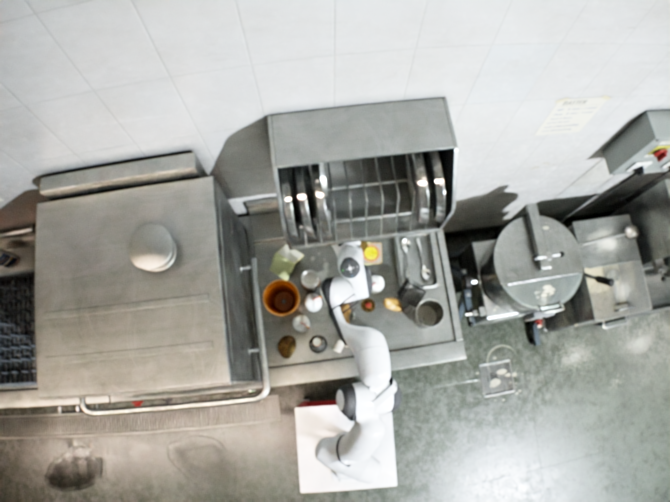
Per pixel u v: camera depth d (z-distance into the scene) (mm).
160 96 1196
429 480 2665
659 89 1482
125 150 1429
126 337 1387
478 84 1367
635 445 2738
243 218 2126
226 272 1534
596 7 1056
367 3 989
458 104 1469
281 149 1347
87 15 867
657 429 2766
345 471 1682
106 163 1484
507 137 1744
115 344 1380
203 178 1523
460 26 1100
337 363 1971
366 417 1544
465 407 2780
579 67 1321
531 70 1318
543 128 1701
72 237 1458
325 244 1658
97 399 1887
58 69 1002
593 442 2741
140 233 1399
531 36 1160
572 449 2728
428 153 1464
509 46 1197
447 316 2050
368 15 1028
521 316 2508
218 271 1450
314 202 1681
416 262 2104
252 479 2631
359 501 2622
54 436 2625
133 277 1434
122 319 1400
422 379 2815
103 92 1127
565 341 2898
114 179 1456
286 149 1347
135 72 1081
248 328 1827
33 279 2002
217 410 2726
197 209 1496
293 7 970
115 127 1293
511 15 1073
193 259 1456
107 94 1139
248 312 1883
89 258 1443
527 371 2845
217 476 2625
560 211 2851
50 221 1468
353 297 1709
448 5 1023
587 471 2694
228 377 1373
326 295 1697
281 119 1371
